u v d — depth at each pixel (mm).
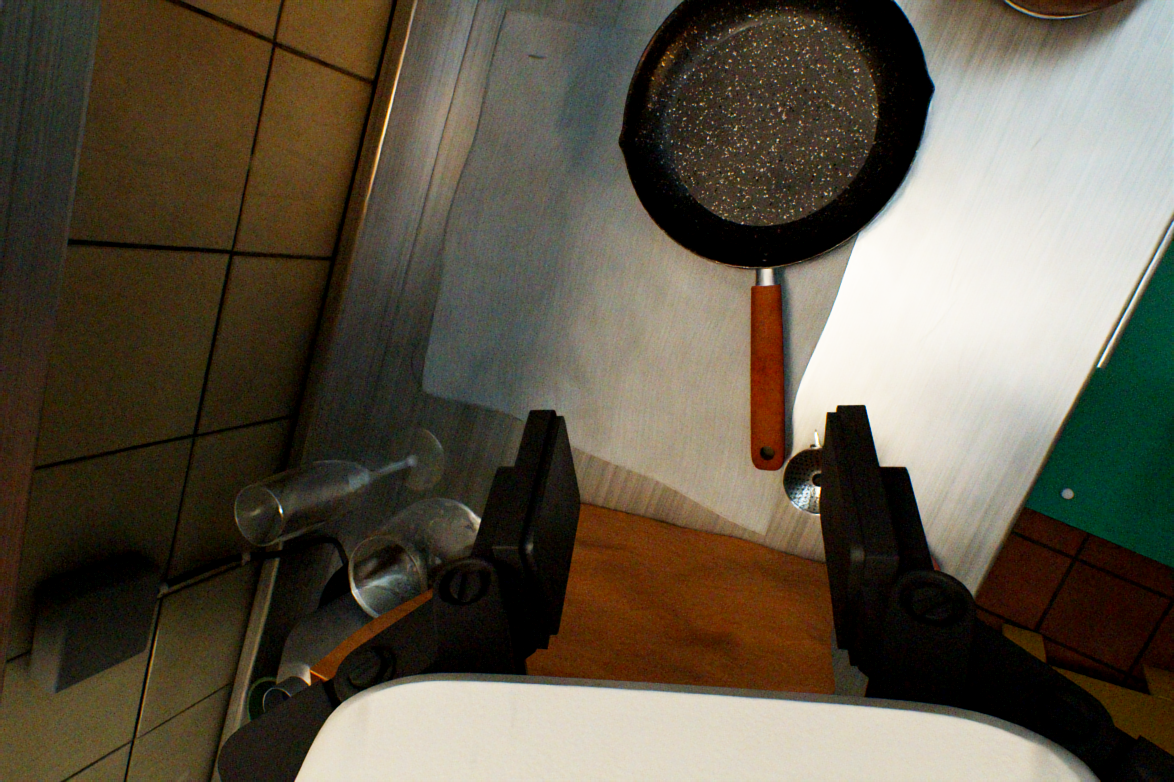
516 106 695
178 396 594
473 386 748
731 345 644
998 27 543
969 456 584
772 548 652
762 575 578
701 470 668
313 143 617
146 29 461
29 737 594
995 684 112
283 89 570
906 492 142
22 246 223
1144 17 510
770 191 610
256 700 802
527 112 691
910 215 580
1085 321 544
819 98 588
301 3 554
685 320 657
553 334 708
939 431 590
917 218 578
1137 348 1243
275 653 820
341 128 639
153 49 469
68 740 632
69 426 519
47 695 593
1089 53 524
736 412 650
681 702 97
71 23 211
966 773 85
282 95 571
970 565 593
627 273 673
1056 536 1334
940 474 593
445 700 102
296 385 716
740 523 660
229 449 669
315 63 588
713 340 650
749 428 647
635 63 647
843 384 613
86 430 532
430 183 740
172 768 777
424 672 130
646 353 674
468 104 714
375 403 798
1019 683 112
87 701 634
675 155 636
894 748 88
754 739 92
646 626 491
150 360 557
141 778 738
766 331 597
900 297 589
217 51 509
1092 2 465
